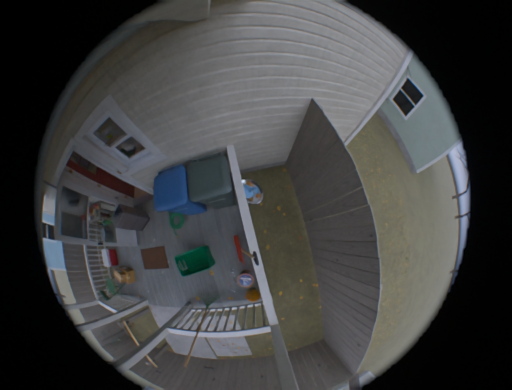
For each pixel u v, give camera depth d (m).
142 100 0.617
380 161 2.536
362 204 0.828
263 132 1.482
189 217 2.258
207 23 0.246
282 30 0.355
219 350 1.528
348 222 1.040
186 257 2.068
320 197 1.494
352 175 0.883
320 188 1.449
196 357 1.364
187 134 1.190
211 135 1.320
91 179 1.122
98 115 0.423
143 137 0.957
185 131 1.139
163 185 1.395
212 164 1.443
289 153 2.102
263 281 1.191
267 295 1.150
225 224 2.226
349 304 0.964
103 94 0.317
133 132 0.837
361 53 0.367
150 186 1.883
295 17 0.224
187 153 1.478
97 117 0.429
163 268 2.008
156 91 0.615
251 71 0.706
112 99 0.415
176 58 0.433
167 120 0.923
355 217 0.934
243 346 1.583
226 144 1.543
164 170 1.505
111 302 1.139
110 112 0.502
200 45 0.403
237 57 0.567
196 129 1.166
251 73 0.724
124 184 2.066
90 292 0.966
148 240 2.142
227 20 0.254
